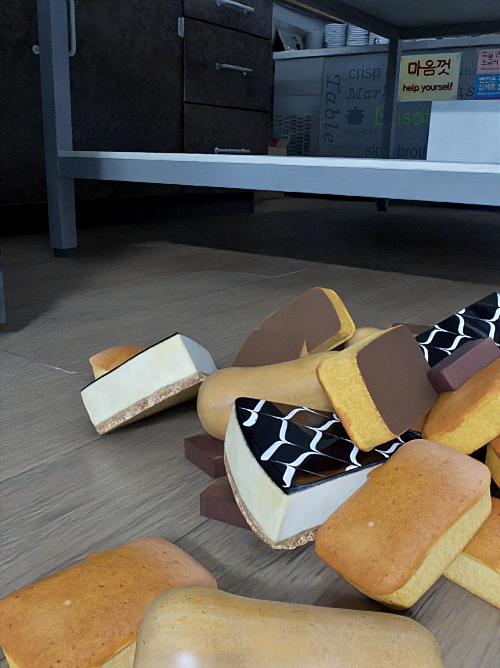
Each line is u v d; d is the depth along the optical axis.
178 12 2.002
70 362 0.728
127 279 1.204
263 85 2.430
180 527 0.415
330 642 0.256
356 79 3.336
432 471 0.363
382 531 0.344
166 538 0.402
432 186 0.917
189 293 1.101
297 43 3.750
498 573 0.341
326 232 2.029
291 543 0.379
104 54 1.801
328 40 3.748
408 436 0.444
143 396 0.507
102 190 1.888
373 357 0.409
